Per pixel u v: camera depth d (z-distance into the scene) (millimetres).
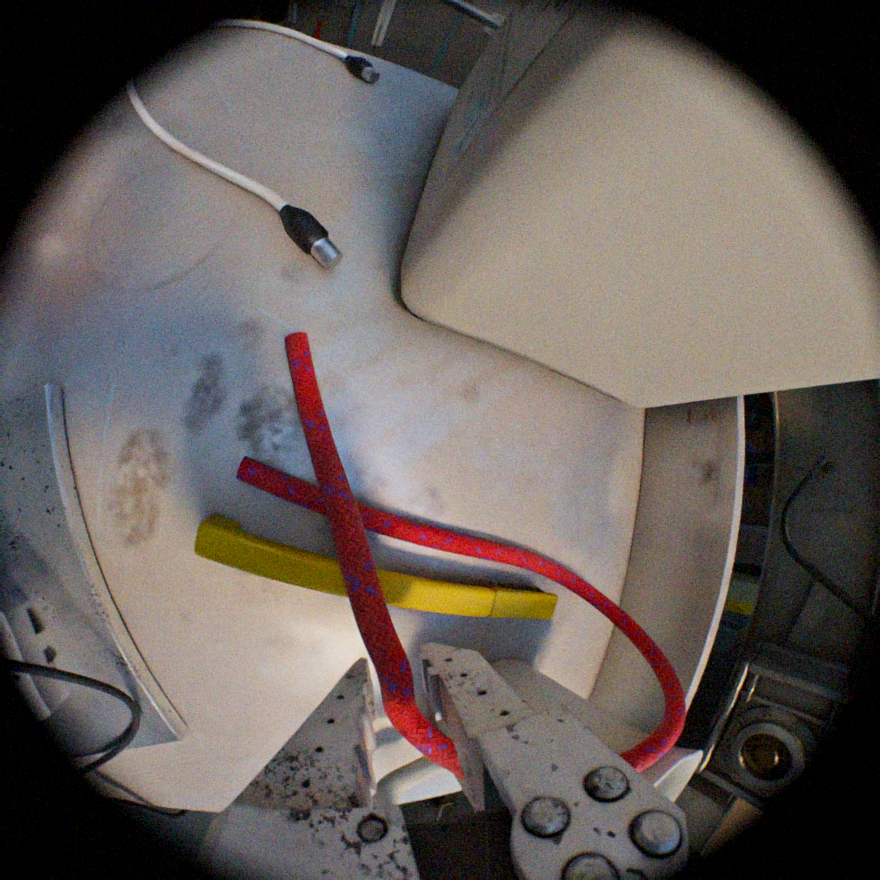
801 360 77
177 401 107
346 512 93
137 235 92
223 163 107
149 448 101
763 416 411
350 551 87
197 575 108
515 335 135
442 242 93
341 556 87
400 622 145
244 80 103
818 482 221
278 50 109
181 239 103
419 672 148
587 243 70
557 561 186
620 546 213
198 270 108
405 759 141
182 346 108
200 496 111
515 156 55
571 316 109
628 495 217
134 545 96
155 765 81
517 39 54
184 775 87
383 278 146
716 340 92
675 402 165
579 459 194
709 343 96
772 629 231
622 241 65
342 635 133
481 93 78
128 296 94
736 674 197
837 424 204
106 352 91
